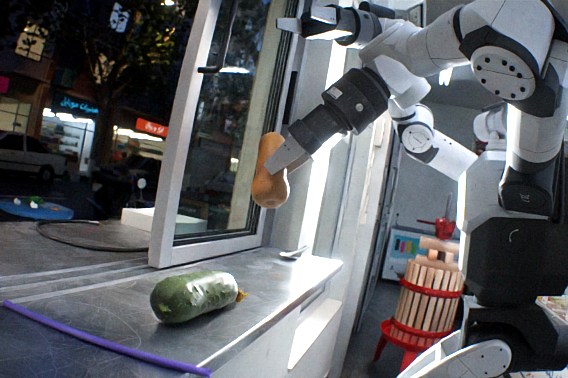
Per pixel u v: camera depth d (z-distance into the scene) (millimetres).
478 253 679
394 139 3077
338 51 1035
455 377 676
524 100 350
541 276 614
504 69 327
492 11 331
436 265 2163
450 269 2124
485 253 662
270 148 613
